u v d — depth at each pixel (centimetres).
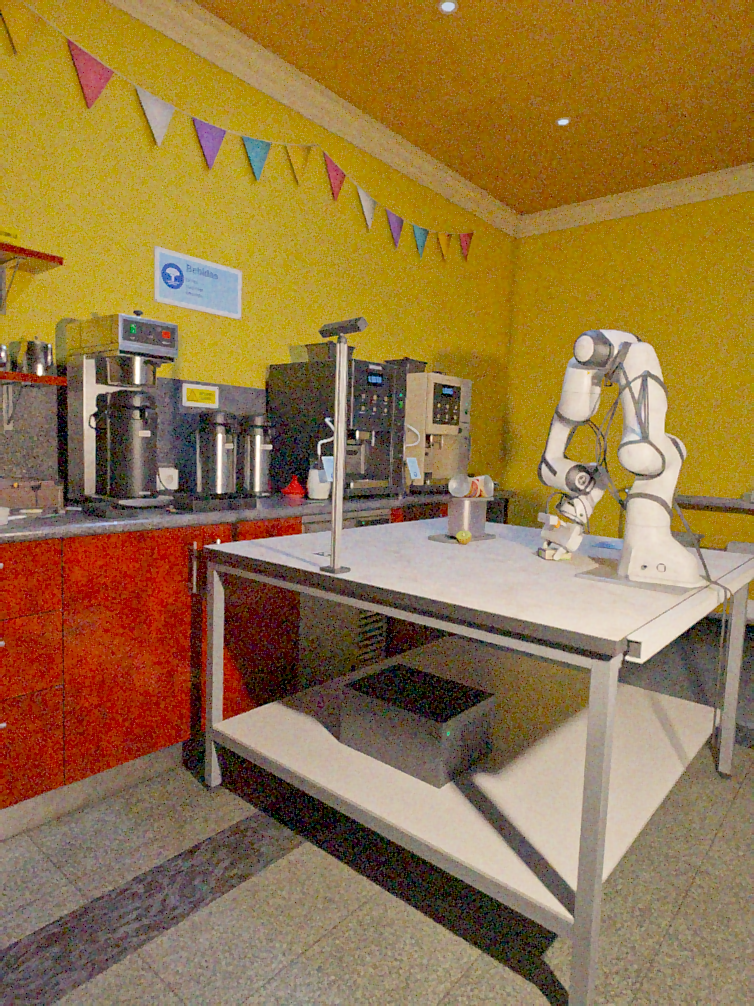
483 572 171.2
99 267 240.6
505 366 486.5
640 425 155.1
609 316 438.4
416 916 152.4
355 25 261.7
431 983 133.6
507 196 433.4
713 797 210.3
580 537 187.6
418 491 339.5
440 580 159.0
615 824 154.2
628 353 166.1
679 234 406.9
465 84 301.4
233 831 182.9
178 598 204.8
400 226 371.8
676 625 132.7
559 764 182.8
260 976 133.8
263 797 200.8
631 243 426.5
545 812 158.3
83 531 174.6
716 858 178.5
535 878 133.8
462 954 141.5
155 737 202.7
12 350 219.9
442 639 297.2
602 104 314.5
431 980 134.3
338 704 219.1
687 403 408.5
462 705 177.5
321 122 319.2
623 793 168.4
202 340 278.1
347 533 235.9
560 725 208.7
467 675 251.4
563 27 258.4
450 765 170.1
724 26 254.3
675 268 409.4
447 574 166.8
